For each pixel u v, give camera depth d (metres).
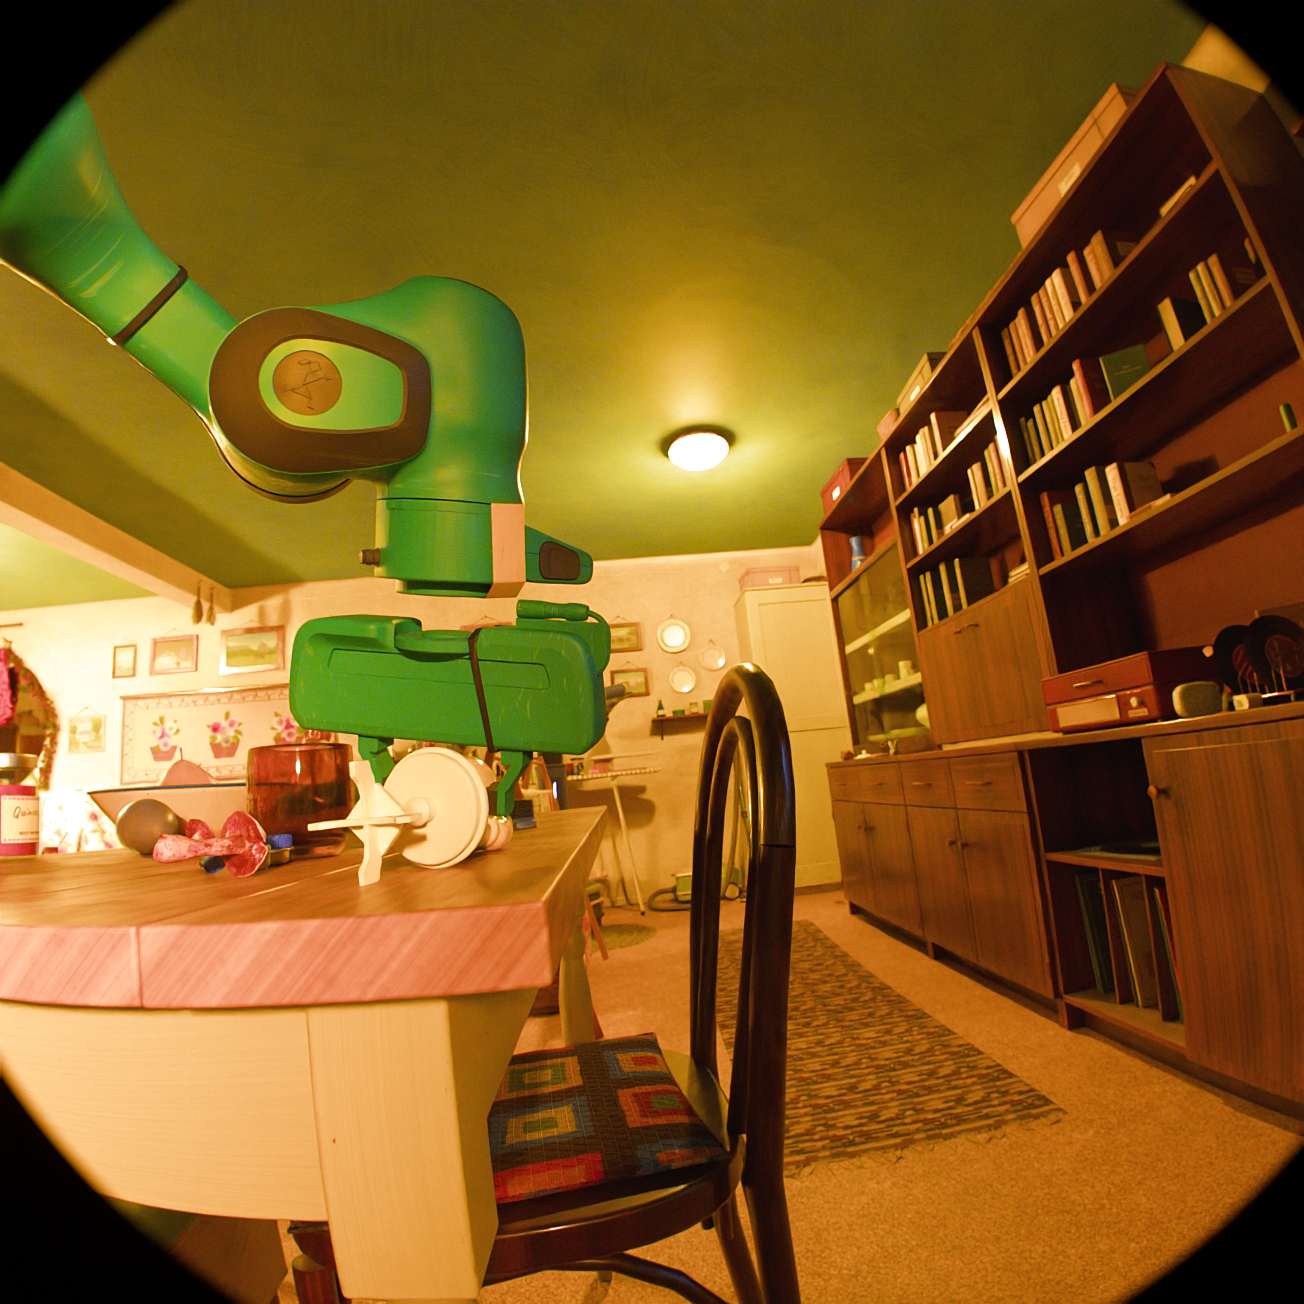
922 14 1.393
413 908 0.227
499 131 1.624
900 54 1.498
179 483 3.171
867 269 2.275
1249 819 1.129
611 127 1.653
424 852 0.357
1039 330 1.977
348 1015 0.253
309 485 0.377
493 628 0.417
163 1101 0.247
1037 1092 1.411
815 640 4.556
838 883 4.262
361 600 4.851
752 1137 0.542
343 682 0.429
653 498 4.011
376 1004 0.255
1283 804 1.056
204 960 0.211
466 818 0.353
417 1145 0.244
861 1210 1.096
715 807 0.836
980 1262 0.903
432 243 1.967
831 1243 1.015
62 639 4.607
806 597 4.608
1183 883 1.293
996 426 2.131
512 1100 0.654
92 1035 0.250
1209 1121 1.135
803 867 4.228
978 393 2.613
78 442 2.676
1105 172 1.547
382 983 0.215
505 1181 0.504
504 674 0.418
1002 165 1.850
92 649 4.612
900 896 2.799
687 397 2.979
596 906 3.716
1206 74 1.240
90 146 0.303
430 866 0.361
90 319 0.371
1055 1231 0.937
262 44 1.282
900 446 3.016
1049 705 1.813
